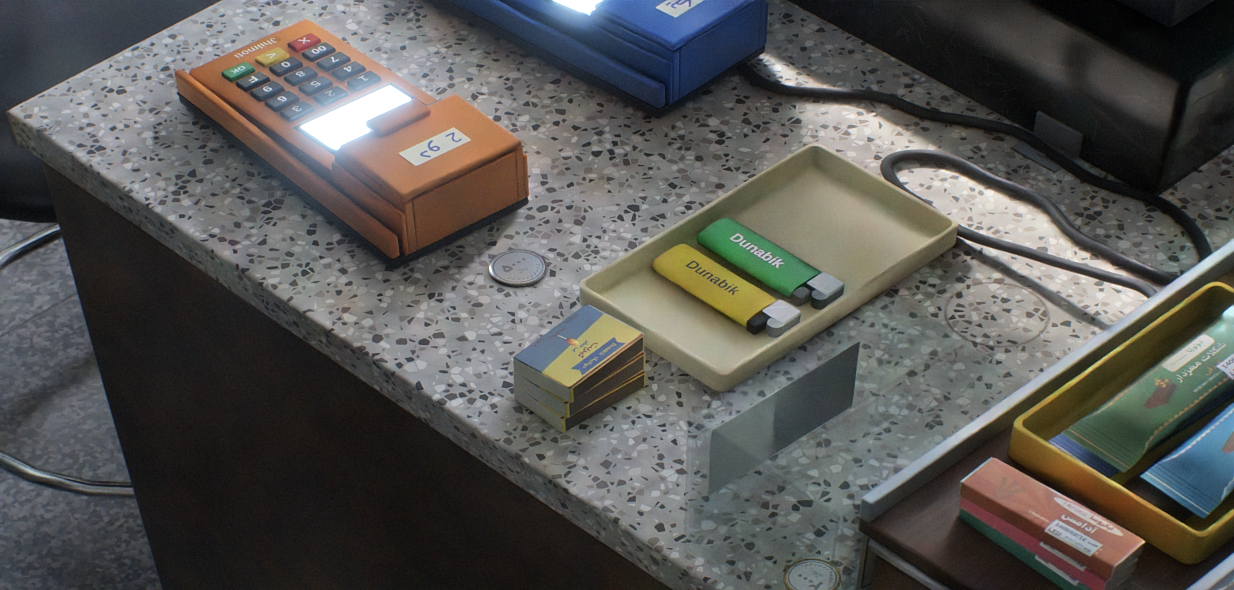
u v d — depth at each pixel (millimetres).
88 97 1562
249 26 1605
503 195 1471
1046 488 1140
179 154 1528
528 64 1580
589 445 1378
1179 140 1470
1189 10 1443
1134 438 1161
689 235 1475
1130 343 1208
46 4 2026
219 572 1848
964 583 1148
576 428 1386
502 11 1567
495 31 1587
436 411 1407
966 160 1514
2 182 1907
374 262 1468
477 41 1594
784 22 1605
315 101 1505
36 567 2390
